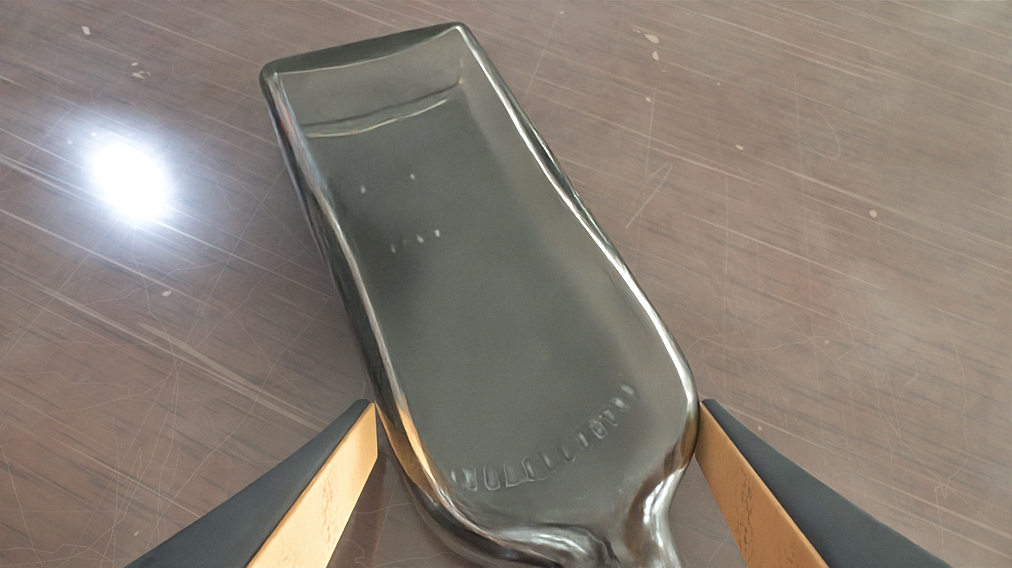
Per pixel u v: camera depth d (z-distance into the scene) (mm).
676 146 236
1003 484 173
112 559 145
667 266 205
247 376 172
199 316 181
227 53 244
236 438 163
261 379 172
